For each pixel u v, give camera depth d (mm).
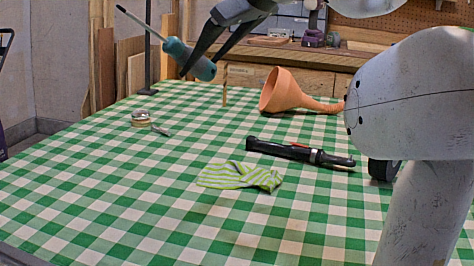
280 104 1144
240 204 687
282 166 847
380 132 289
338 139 1020
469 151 215
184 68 583
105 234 570
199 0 2293
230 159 872
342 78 1581
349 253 550
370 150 321
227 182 761
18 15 2540
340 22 2085
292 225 626
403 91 247
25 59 2714
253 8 492
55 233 555
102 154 858
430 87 216
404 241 369
